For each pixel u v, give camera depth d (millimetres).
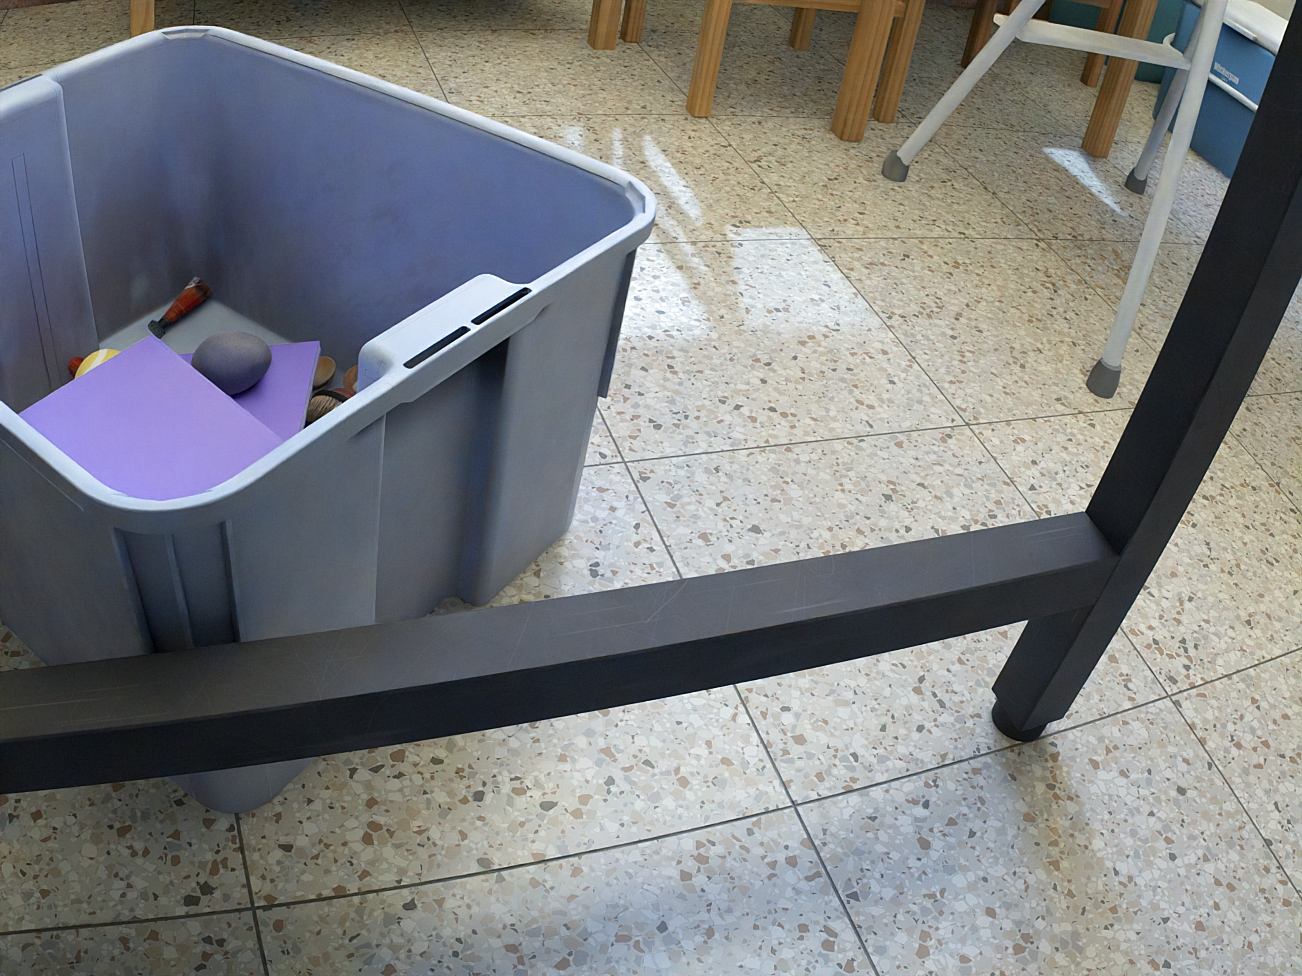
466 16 2024
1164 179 1260
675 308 1340
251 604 639
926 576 727
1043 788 891
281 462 577
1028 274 1566
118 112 1013
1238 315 640
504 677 621
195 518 548
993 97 2143
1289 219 594
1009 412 1291
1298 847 864
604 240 793
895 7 1661
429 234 998
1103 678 994
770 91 1930
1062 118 2139
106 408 929
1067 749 925
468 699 623
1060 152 1980
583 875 779
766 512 1096
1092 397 1349
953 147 1883
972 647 1002
